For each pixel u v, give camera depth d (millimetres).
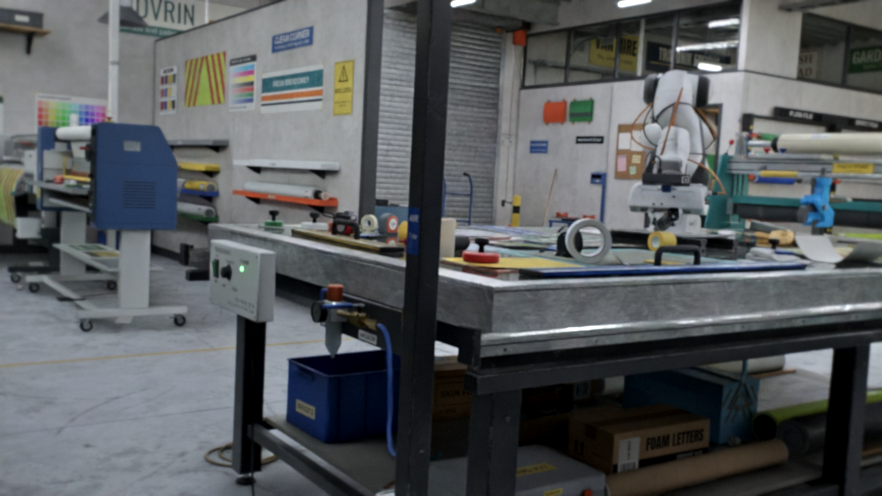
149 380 4336
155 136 5501
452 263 2032
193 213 8747
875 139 4061
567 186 12516
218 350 5109
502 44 13031
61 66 9614
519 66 13354
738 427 2995
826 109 11102
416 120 1628
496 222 13401
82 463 3123
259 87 7668
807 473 2689
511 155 13440
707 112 15818
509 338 1649
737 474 2641
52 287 7222
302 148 6962
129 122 10086
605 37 12931
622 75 14283
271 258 2489
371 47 6072
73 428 3517
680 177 2261
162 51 9956
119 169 5394
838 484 2656
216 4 10521
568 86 12486
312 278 2309
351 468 2509
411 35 12113
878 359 5932
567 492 2179
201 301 6883
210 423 3670
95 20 9769
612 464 2514
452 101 12630
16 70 9365
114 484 2936
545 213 12658
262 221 7638
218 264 2725
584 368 1768
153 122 10243
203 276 2974
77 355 4805
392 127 12083
